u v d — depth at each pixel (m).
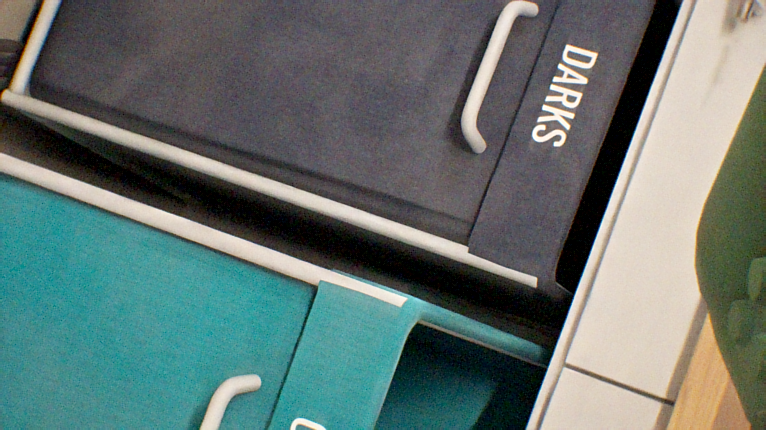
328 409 1.820
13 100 2.324
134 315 1.919
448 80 2.154
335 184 2.179
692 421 1.909
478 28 2.156
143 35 2.295
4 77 2.387
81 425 1.920
